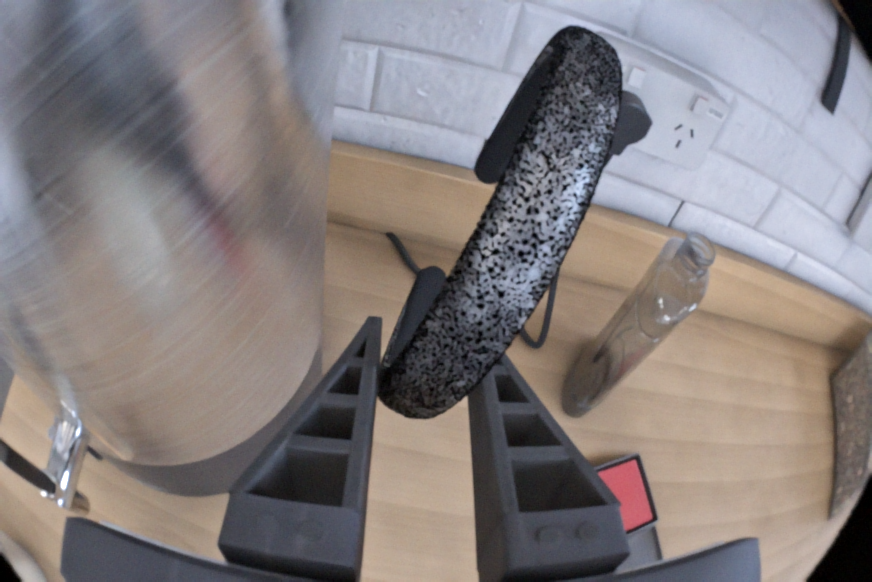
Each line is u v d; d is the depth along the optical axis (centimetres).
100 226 10.2
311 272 22.6
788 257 43.5
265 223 15.8
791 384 45.2
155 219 11.4
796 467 37.2
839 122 28.0
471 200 44.1
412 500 33.5
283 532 7.0
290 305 21.1
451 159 43.8
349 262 46.4
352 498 7.9
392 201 45.7
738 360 46.4
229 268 15.2
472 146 42.3
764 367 46.4
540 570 6.8
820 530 29.4
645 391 42.3
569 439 9.6
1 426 27.1
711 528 33.0
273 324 20.3
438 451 36.3
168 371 16.2
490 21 32.9
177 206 11.7
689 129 31.6
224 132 11.6
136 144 9.5
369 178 44.0
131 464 22.9
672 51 31.0
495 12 32.3
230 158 12.4
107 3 6.4
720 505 34.6
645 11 29.2
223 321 16.8
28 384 15.4
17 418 28.6
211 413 20.5
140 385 15.9
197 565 5.6
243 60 10.5
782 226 40.5
